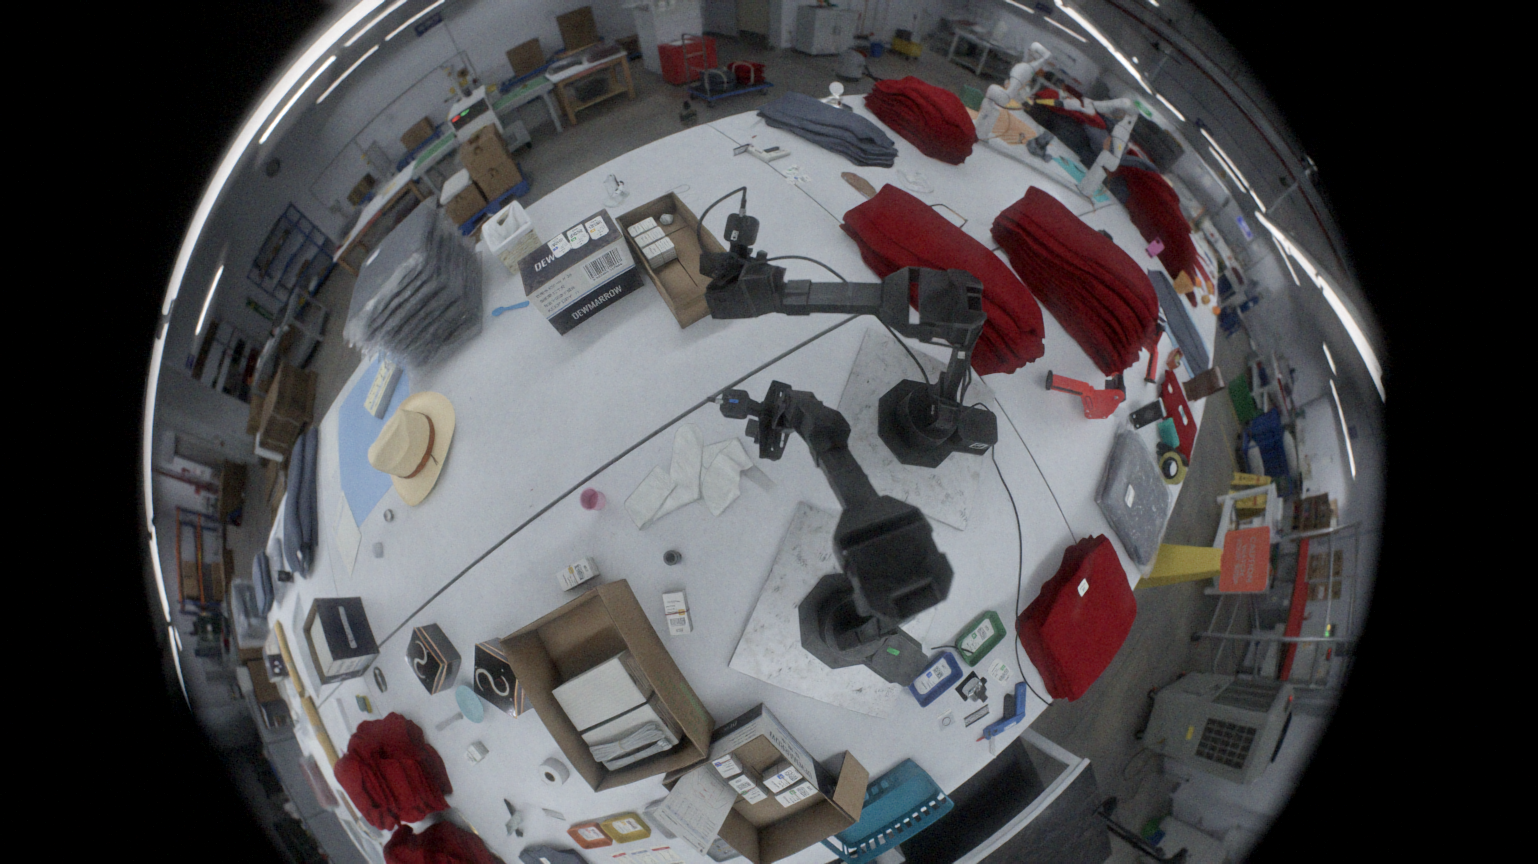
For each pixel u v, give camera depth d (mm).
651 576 714
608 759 534
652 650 617
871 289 412
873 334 818
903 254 779
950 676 657
